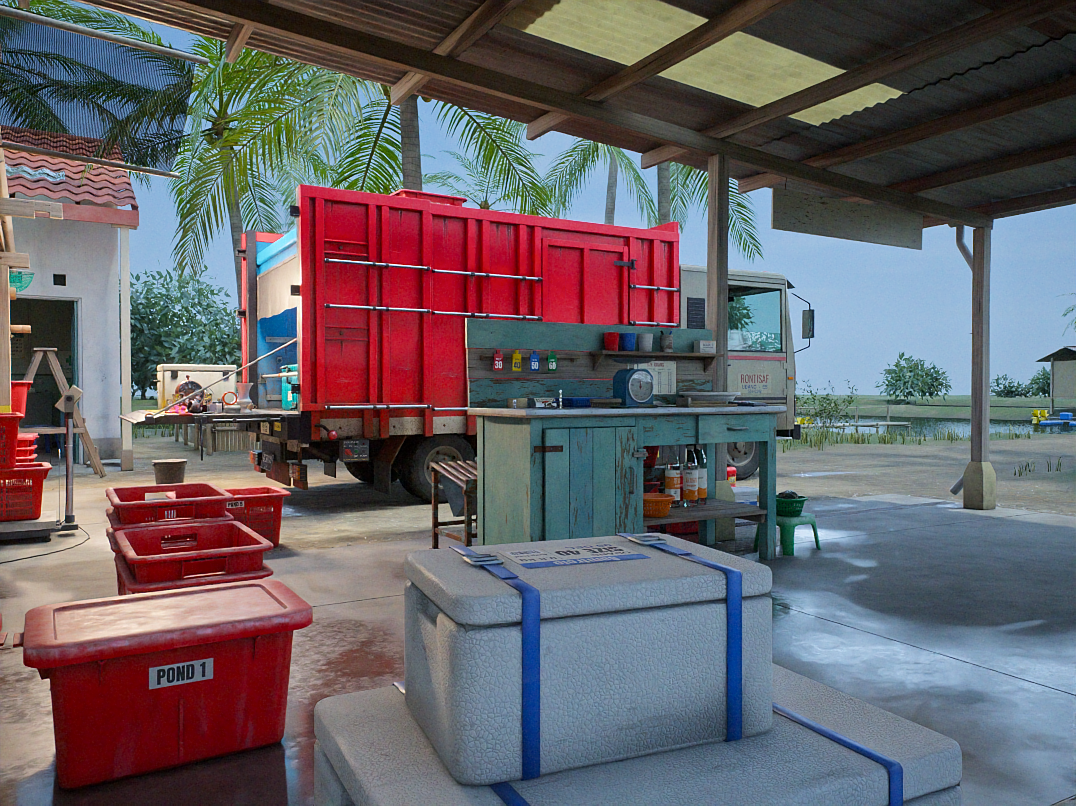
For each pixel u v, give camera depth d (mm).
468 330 4115
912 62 3874
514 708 526
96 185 9838
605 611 552
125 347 9368
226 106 17896
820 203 5513
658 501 4103
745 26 3603
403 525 5546
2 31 4504
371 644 2950
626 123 4623
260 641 2068
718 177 4946
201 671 2002
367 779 534
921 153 5356
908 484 7973
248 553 2684
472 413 4093
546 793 514
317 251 5894
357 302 6090
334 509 6302
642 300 7529
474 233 6619
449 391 6583
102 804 1830
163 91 5014
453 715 527
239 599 2253
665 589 567
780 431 8978
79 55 4707
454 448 6663
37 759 2056
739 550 4677
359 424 6216
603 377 4527
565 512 3743
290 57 4469
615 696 553
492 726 521
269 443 6849
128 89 4975
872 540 4997
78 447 10311
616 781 529
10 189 8908
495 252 6772
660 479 4953
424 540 4989
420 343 6342
